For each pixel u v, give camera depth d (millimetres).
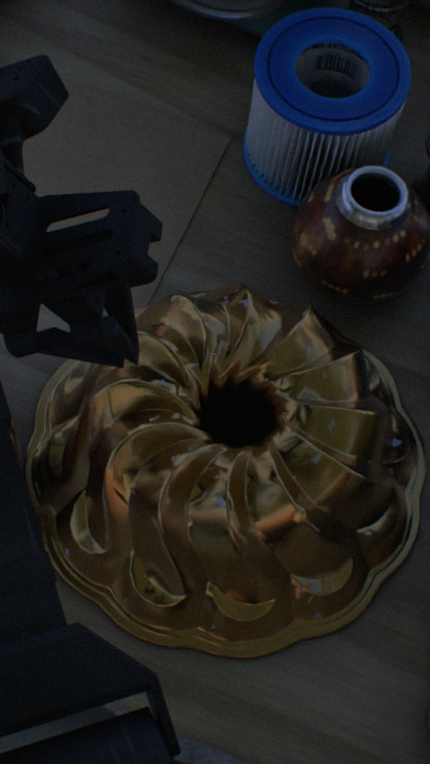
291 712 955
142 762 668
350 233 1026
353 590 979
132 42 1187
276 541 925
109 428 944
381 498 973
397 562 999
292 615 971
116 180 1126
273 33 1076
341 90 1134
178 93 1167
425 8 1219
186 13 1203
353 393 961
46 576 695
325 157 1073
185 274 1095
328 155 1088
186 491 919
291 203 1123
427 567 1004
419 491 1023
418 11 1219
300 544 928
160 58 1181
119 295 863
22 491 703
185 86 1171
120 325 879
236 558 919
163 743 675
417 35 1207
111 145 1140
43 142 1137
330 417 938
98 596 975
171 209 1118
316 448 924
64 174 1126
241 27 1171
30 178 1122
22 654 680
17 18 1190
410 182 1143
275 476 915
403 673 971
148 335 952
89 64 1174
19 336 848
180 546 926
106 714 1065
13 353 855
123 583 963
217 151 1144
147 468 927
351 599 982
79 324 830
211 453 929
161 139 1145
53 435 996
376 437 956
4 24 1187
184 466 916
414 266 1047
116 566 964
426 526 1018
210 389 965
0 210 786
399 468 1004
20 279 808
